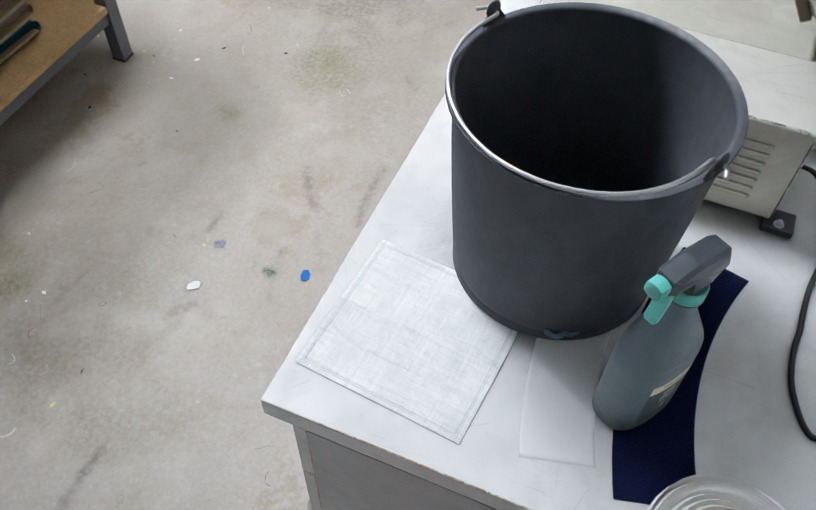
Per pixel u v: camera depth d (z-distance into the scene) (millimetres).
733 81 796
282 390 881
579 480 824
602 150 1001
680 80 868
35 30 2202
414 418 861
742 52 995
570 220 735
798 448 849
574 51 911
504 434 853
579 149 1014
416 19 2628
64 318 1905
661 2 1168
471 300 955
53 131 2286
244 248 2041
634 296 877
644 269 823
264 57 2499
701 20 1143
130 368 1826
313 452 931
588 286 822
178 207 2121
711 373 902
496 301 903
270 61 2488
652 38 867
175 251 2032
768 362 912
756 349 922
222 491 1655
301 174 2200
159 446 1713
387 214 1037
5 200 2126
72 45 2237
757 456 843
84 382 1803
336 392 880
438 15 2643
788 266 996
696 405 878
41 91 2388
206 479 1670
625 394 794
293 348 913
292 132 2299
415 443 845
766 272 990
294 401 873
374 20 2621
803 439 856
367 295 957
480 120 933
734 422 866
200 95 2388
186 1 2668
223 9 2644
